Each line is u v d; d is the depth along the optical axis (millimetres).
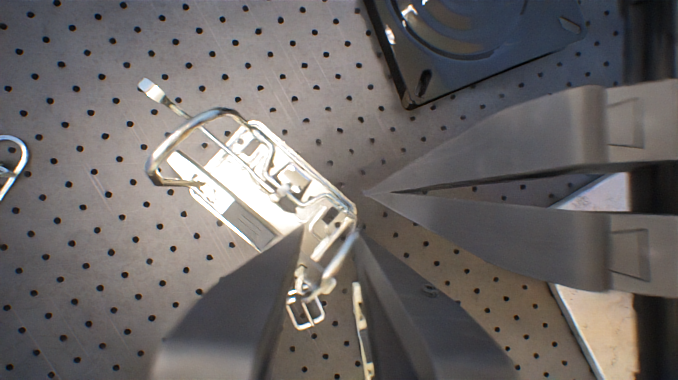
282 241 107
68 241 259
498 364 62
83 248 261
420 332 69
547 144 71
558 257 69
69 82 257
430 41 273
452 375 60
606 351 301
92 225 261
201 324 61
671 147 64
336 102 281
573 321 299
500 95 303
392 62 283
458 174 89
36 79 258
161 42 264
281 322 99
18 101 253
